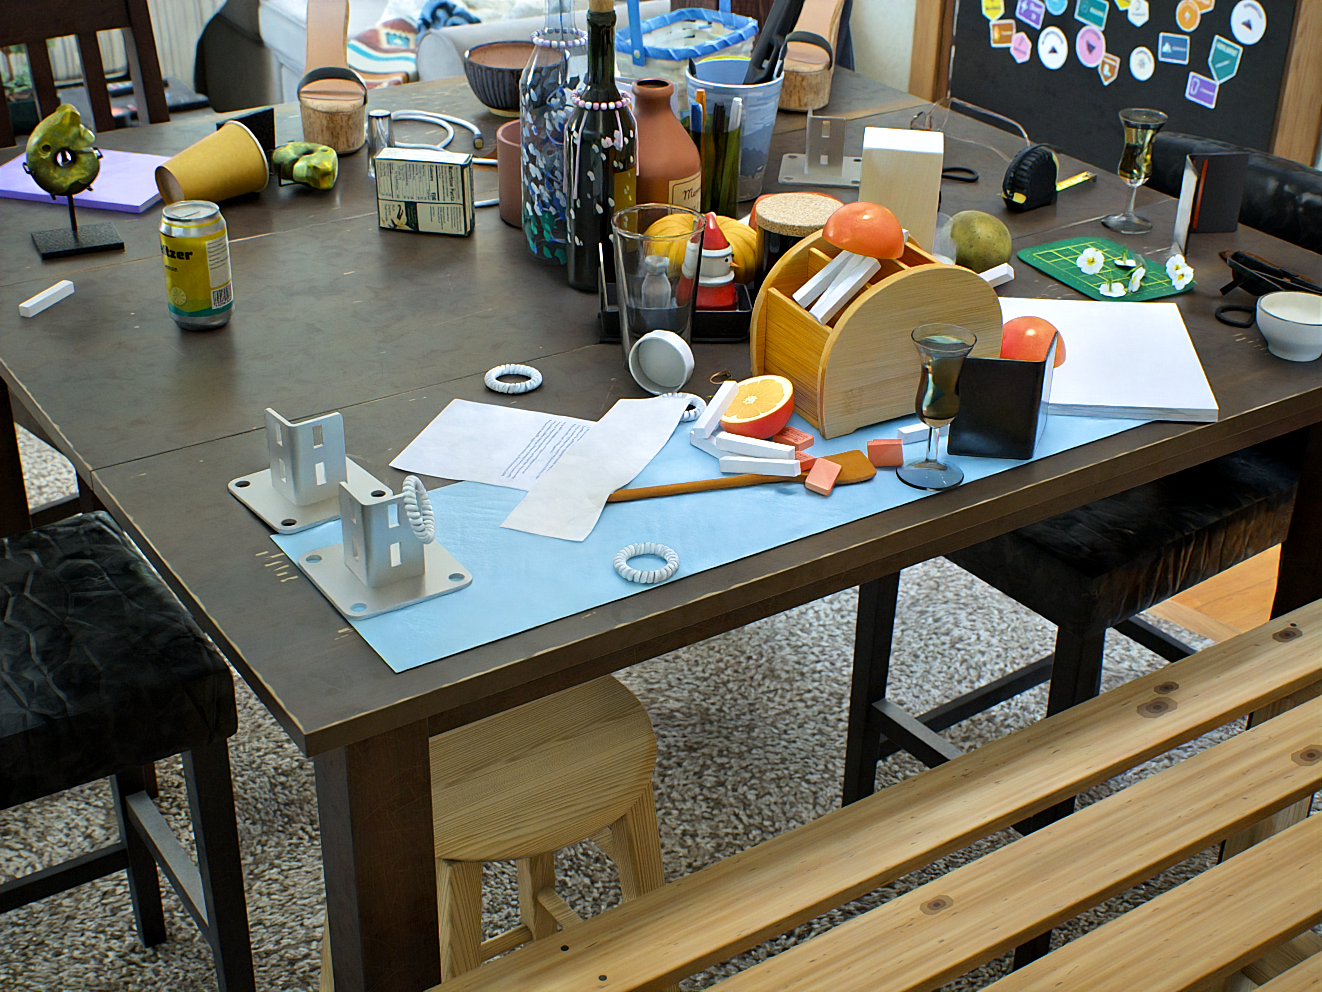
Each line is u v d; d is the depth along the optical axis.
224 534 1.525
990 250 1.994
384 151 2.118
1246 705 1.849
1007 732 2.837
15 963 2.363
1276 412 1.790
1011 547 2.121
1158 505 2.175
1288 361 1.865
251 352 1.838
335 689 1.335
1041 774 1.735
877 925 1.550
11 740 1.751
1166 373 1.798
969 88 4.109
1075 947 1.532
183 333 1.875
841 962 1.511
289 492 1.561
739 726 2.837
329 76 2.356
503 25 4.003
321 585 1.448
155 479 1.605
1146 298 1.995
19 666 1.844
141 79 2.705
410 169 2.096
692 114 2.091
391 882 1.464
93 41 2.662
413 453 1.653
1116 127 3.757
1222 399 1.785
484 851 1.655
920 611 3.135
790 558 1.508
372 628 1.403
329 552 1.492
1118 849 1.642
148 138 2.413
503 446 1.668
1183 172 2.333
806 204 1.913
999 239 1.998
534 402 1.752
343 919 1.497
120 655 1.860
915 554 1.683
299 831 2.600
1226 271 2.075
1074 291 2.016
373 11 4.755
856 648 2.444
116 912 2.449
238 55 5.136
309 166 2.220
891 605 2.400
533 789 1.721
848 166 2.356
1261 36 3.391
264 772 2.716
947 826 1.666
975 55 4.065
